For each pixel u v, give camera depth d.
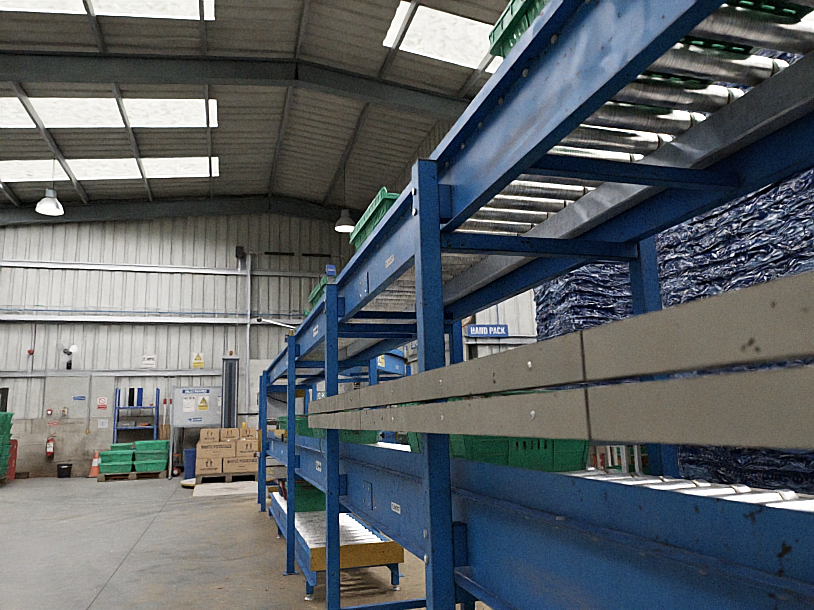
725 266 1.701
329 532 2.498
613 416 0.594
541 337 2.696
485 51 9.088
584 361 0.650
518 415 0.787
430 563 1.259
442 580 1.252
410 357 12.381
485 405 0.887
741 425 0.447
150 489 9.639
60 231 13.724
